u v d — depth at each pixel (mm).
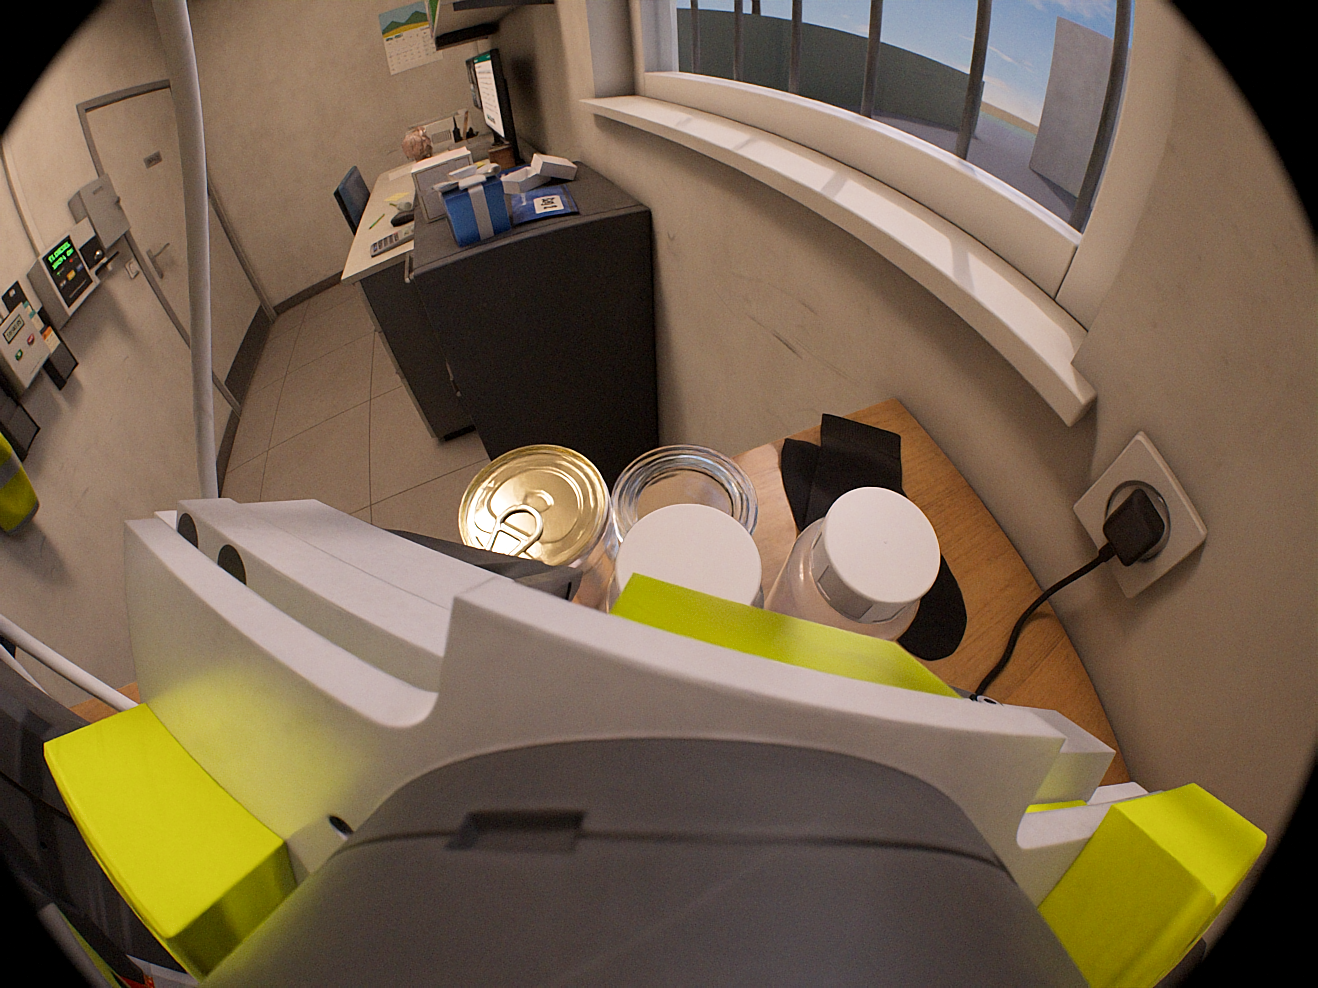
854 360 439
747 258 547
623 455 1286
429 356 1310
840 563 129
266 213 1910
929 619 274
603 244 775
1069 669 233
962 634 265
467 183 629
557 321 873
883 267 343
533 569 111
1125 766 172
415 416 1707
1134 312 139
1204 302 84
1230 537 96
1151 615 166
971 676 248
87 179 457
